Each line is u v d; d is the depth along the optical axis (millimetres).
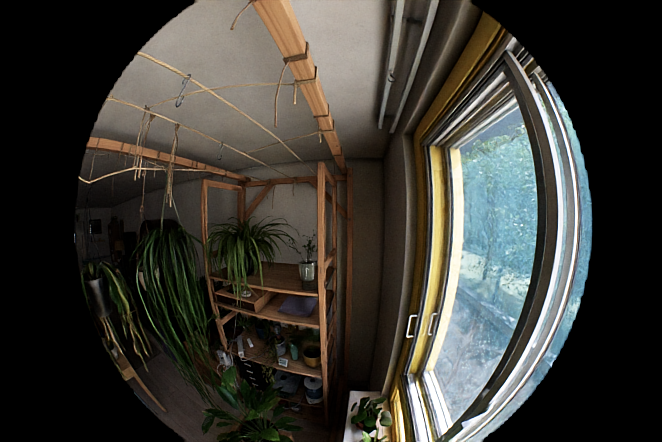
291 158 1375
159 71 211
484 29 80
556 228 97
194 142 805
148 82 219
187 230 1763
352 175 1288
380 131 881
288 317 924
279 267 1276
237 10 146
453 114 347
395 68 396
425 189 625
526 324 126
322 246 828
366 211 1419
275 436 307
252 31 232
